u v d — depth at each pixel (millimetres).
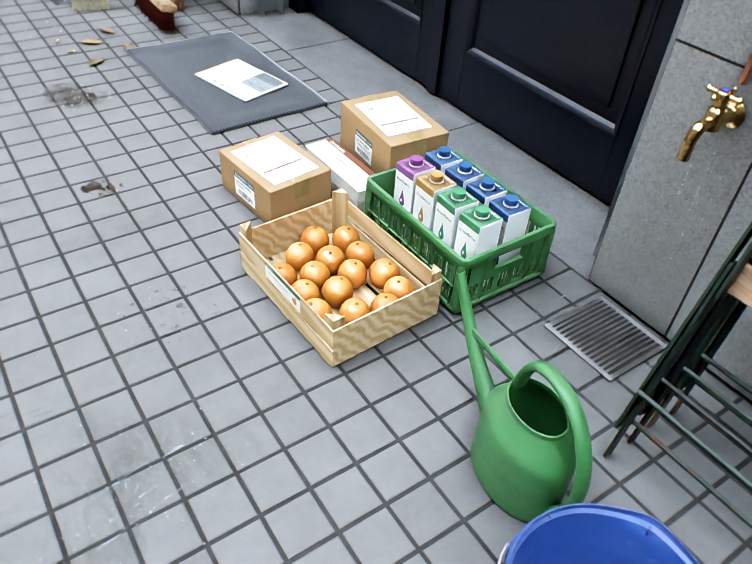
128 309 1526
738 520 1210
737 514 1120
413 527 1163
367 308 1478
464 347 1496
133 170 1965
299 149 1874
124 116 2203
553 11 1892
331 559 1110
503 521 1180
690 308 1468
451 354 1477
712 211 1345
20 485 1182
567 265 1743
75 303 1534
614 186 1908
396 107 2012
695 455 1310
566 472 1092
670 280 1487
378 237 1644
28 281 1578
